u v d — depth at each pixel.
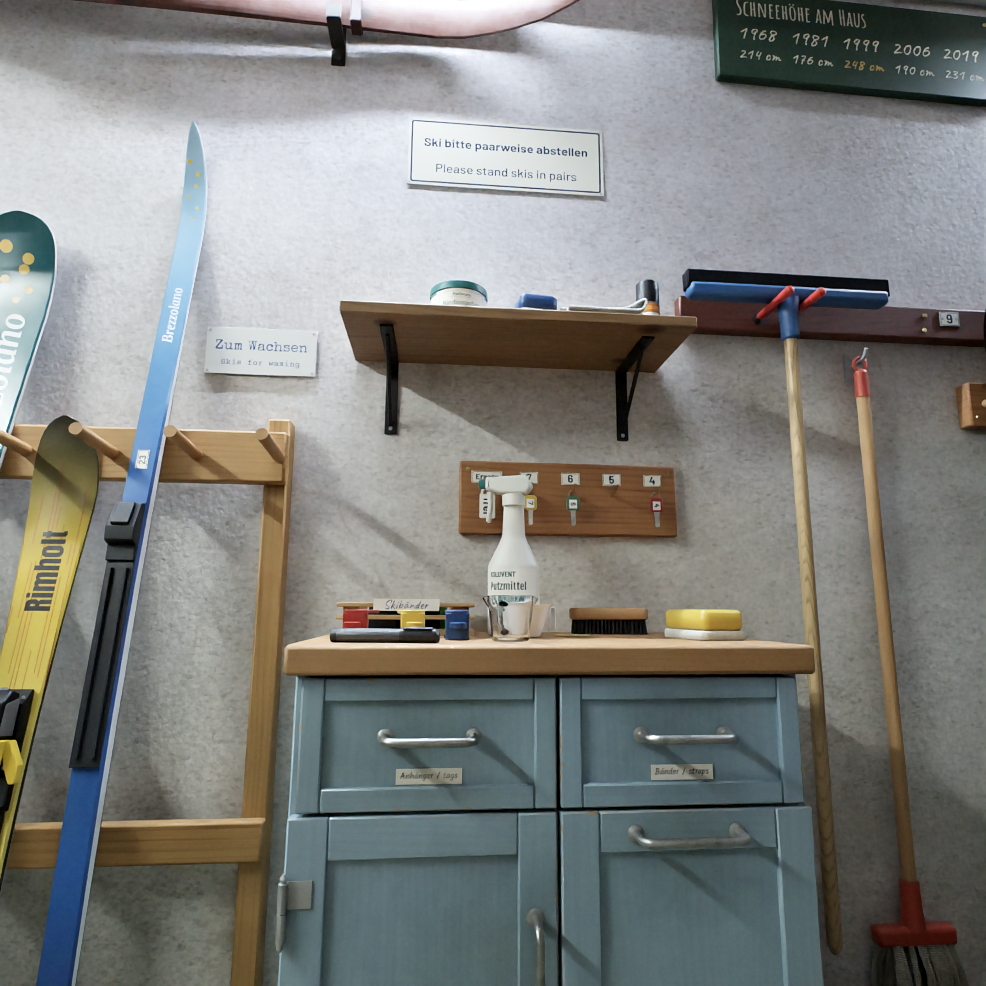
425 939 0.707
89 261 1.203
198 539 1.139
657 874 0.740
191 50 1.292
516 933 0.716
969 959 1.142
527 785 0.738
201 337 1.199
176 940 1.034
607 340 1.116
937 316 1.315
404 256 1.262
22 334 1.120
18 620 0.987
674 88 1.382
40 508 1.049
